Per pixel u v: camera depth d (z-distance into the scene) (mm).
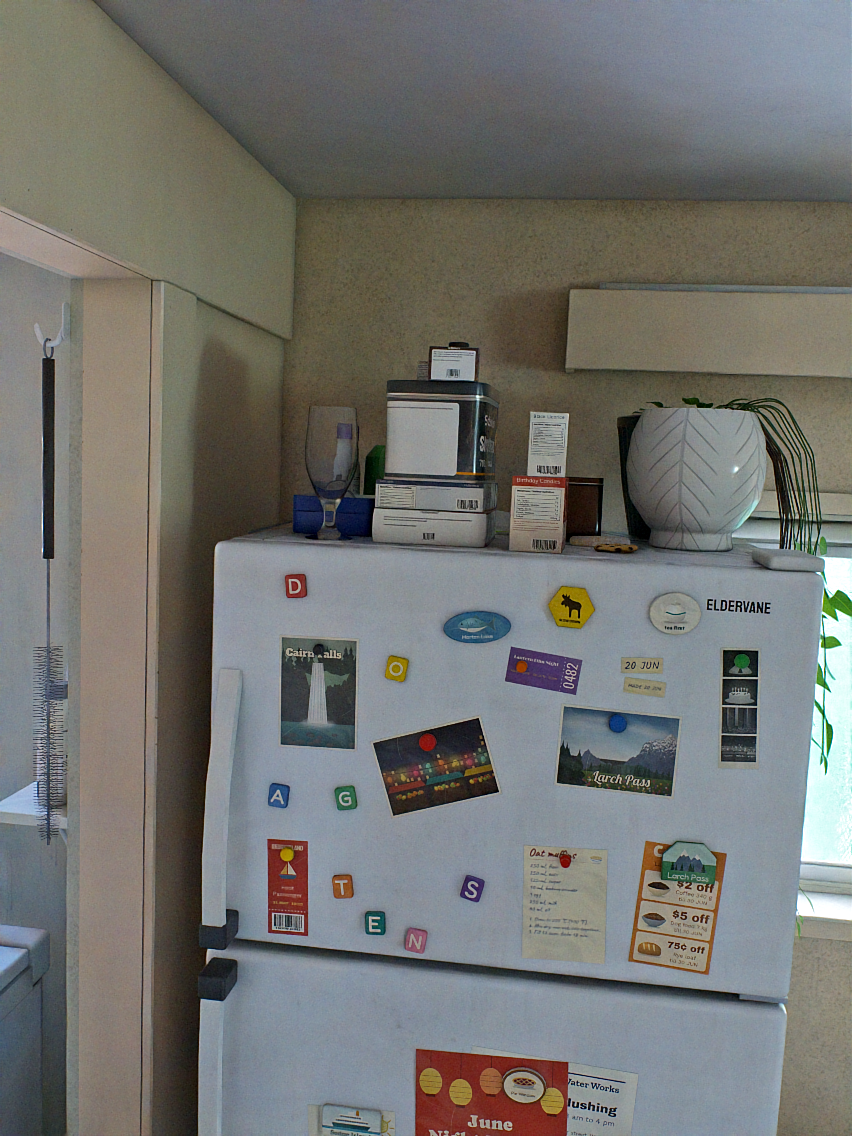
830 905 2065
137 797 1504
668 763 1264
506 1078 1329
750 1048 1285
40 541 2194
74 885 1533
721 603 1236
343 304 2049
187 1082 1755
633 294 1870
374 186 1931
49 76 1095
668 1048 1300
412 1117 1361
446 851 1318
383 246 2027
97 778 1510
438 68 1345
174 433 1493
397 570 1291
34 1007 1898
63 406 2157
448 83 1396
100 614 1484
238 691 1328
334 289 2049
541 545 1351
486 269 2002
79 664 1496
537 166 1760
